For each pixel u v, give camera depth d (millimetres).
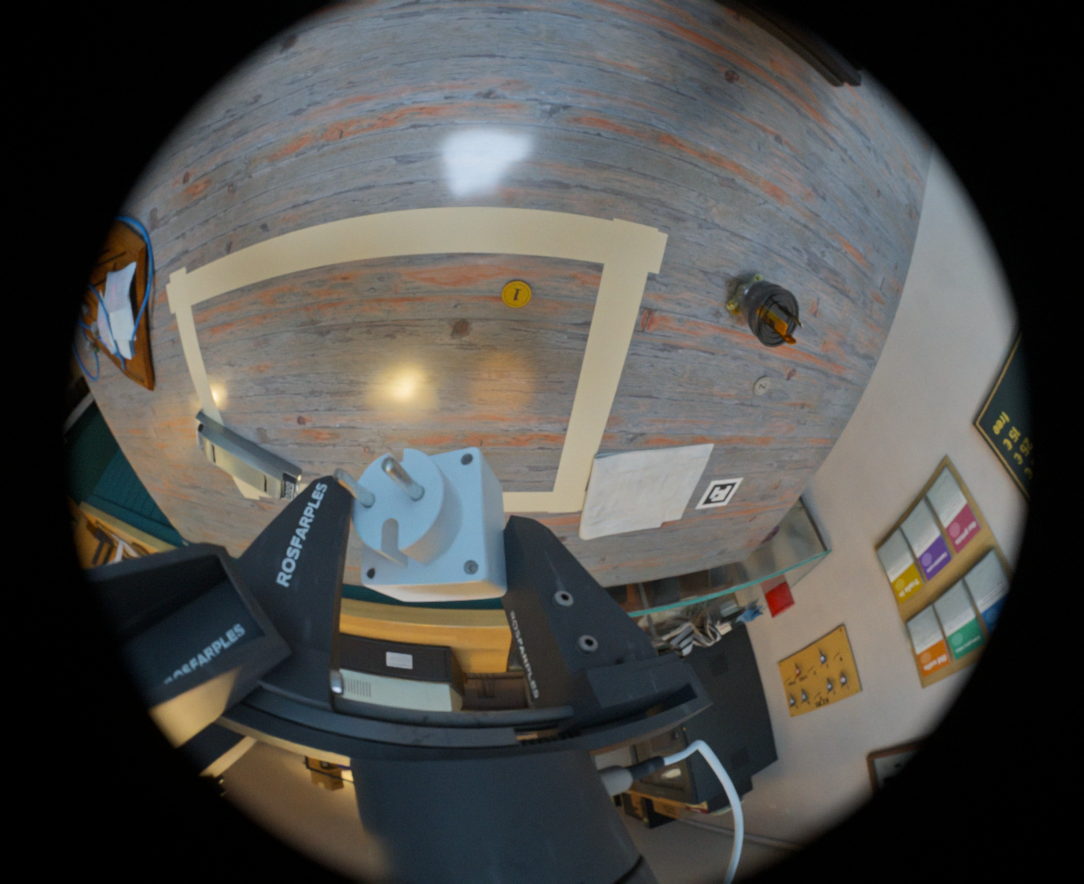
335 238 195
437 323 265
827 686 573
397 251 217
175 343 184
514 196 205
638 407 352
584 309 275
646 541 541
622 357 310
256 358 240
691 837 611
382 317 252
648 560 592
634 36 96
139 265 89
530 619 103
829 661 633
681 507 486
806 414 400
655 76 128
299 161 134
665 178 199
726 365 329
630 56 114
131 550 383
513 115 156
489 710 4131
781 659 893
